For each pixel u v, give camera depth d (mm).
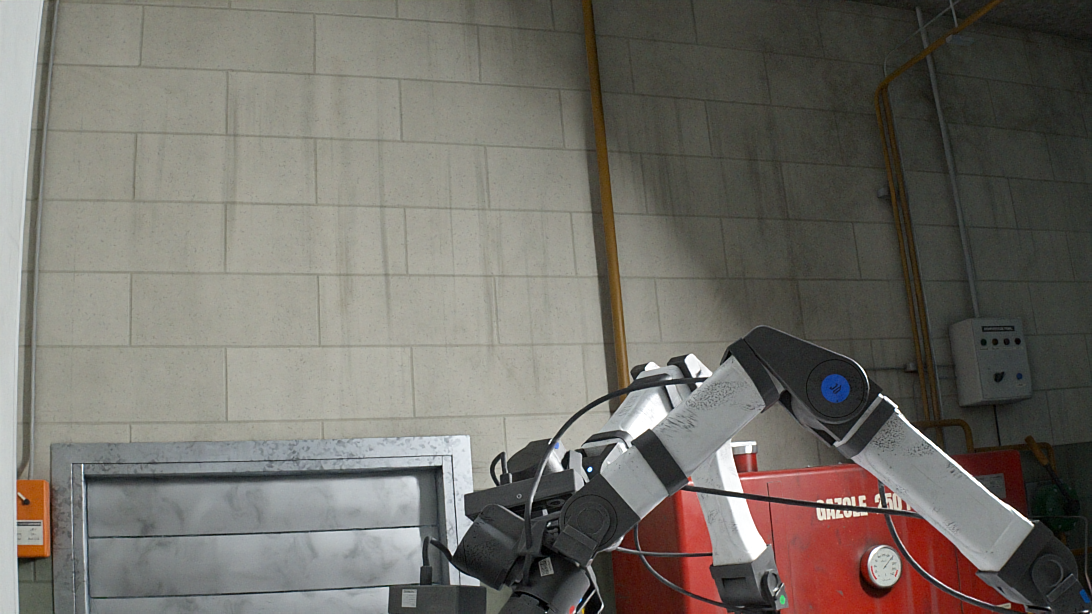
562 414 3026
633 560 2731
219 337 2779
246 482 2786
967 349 3436
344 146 3030
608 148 3299
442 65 3195
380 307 2941
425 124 3127
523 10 3335
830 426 967
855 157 3600
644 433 996
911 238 3512
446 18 3242
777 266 3382
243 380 2771
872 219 3554
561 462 1206
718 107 3471
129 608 2603
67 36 2851
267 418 2765
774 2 3668
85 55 2854
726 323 3269
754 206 3413
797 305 3368
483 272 3063
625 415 1330
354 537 2838
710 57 3515
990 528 935
